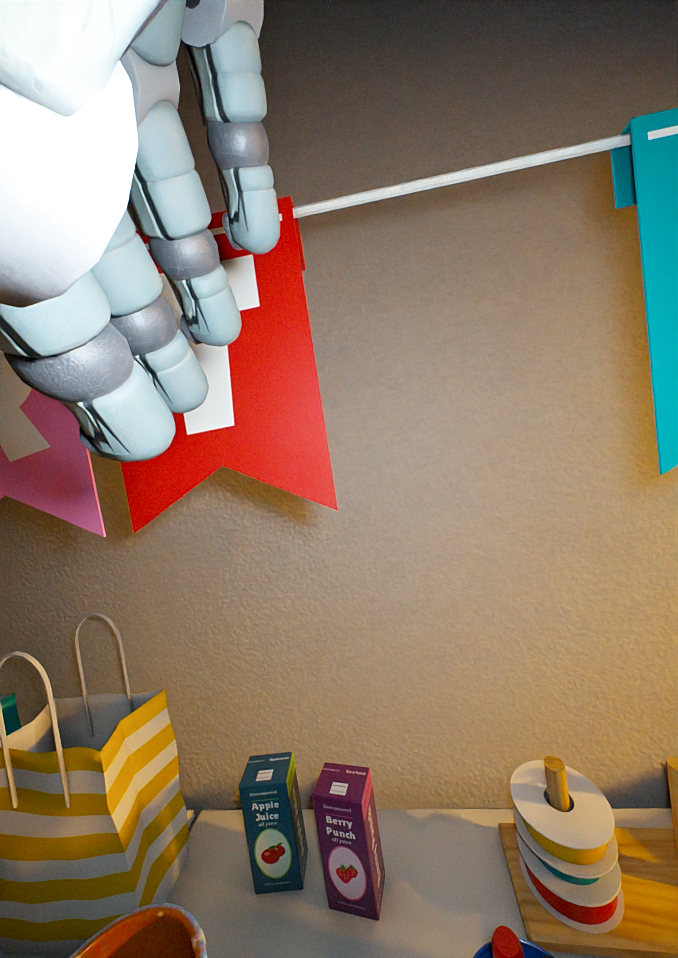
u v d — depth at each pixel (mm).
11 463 175
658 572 378
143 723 348
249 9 58
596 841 269
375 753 425
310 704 432
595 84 362
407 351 398
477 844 350
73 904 299
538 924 277
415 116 384
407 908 307
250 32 59
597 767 395
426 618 410
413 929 293
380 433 406
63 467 172
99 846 297
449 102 380
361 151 393
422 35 380
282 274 152
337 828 306
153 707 358
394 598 413
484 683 405
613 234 367
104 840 297
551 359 380
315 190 401
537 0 365
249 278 154
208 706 448
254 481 426
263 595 432
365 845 299
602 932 268
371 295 399
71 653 468
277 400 157
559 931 272
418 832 369
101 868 297
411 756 420
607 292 370
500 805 410
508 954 184
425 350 395
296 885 330
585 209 369
